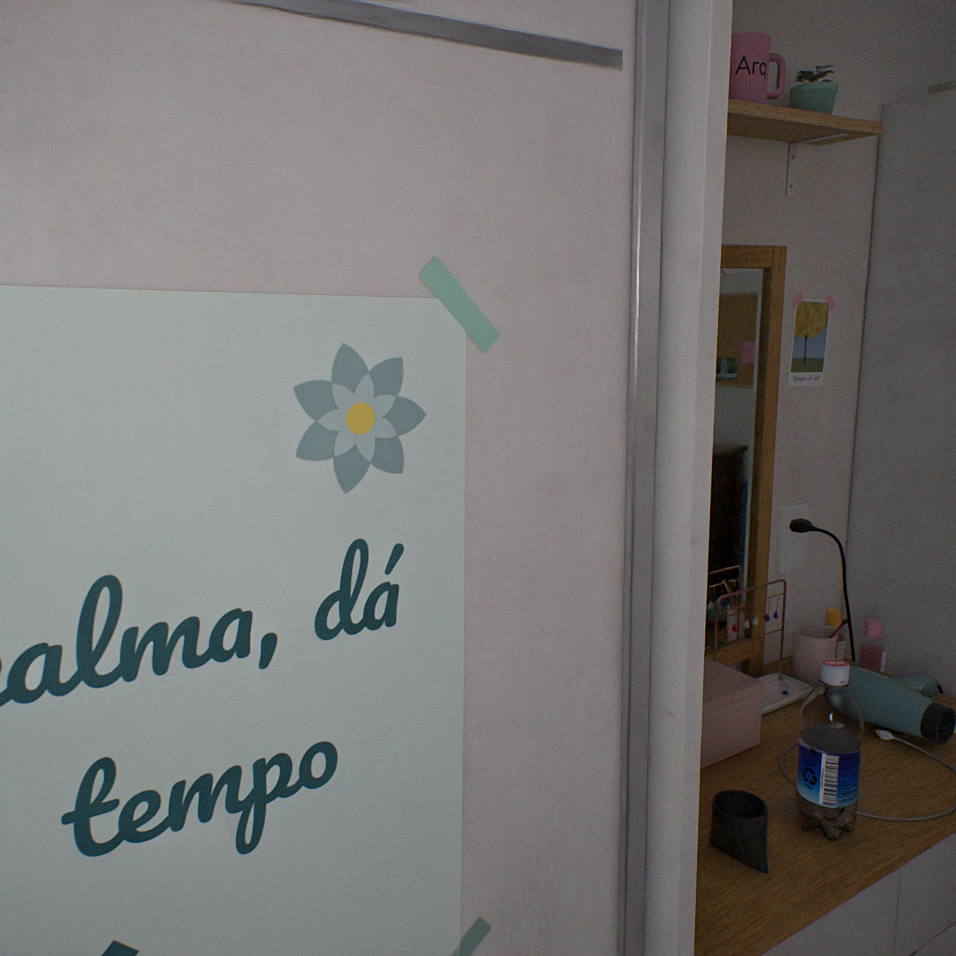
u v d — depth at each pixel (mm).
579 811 596
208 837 445
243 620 435
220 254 401
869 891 1033
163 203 384
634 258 536
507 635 534
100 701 403
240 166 399
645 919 645
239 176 400
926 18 1534
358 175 432
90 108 362
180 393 400
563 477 538
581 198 510
